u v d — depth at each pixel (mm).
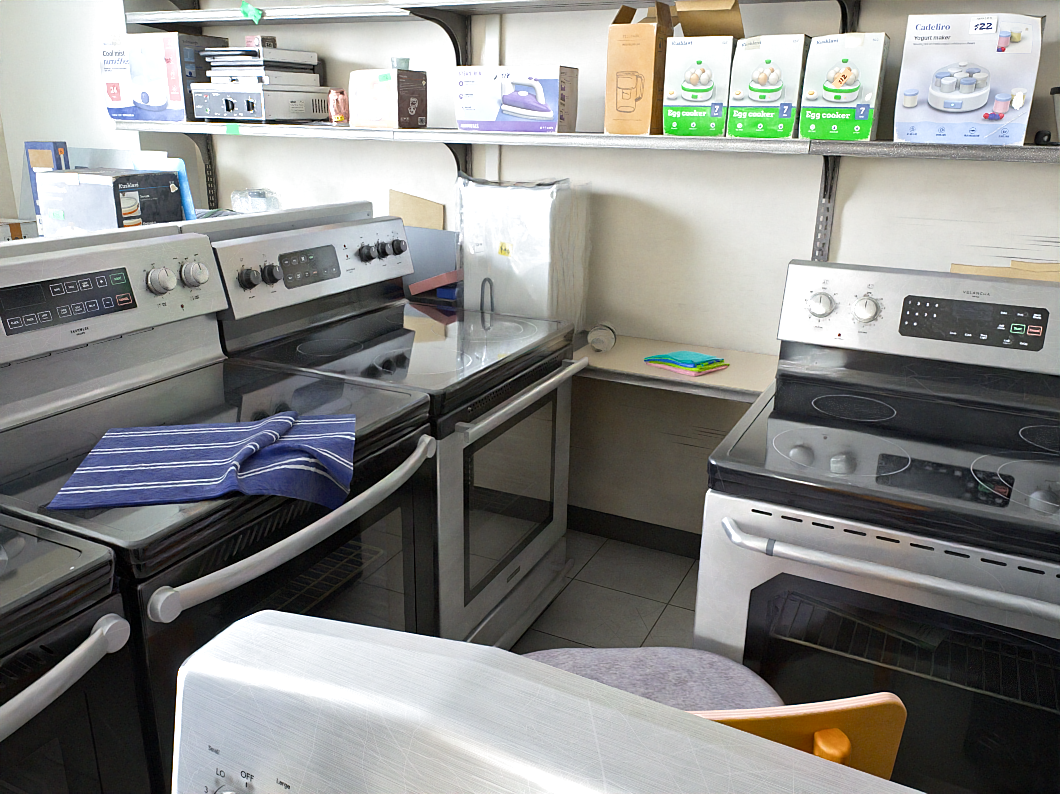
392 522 1749
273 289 2079
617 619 2613
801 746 933
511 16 2749
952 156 1919
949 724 1756
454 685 413
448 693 408
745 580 1483
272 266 2051
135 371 1787
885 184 2395
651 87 2199
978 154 1897
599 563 2943
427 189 3065
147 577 1151
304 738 430
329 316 2335
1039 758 1665
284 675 443
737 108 2126
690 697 1369
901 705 943
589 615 2631
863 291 1805
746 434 1571
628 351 2646
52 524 1181
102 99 3286
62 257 1603
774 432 1584
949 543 1309
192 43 2922
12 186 3667
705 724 391
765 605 1481
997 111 1879
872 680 1891
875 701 934
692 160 2616
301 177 3303
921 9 2244
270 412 1637
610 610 2661
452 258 3041
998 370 1738
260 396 1729
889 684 1879
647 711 397
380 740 407
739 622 1511
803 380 1905
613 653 1481
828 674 1909
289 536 1417
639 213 2737
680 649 1496
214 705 458
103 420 1576
